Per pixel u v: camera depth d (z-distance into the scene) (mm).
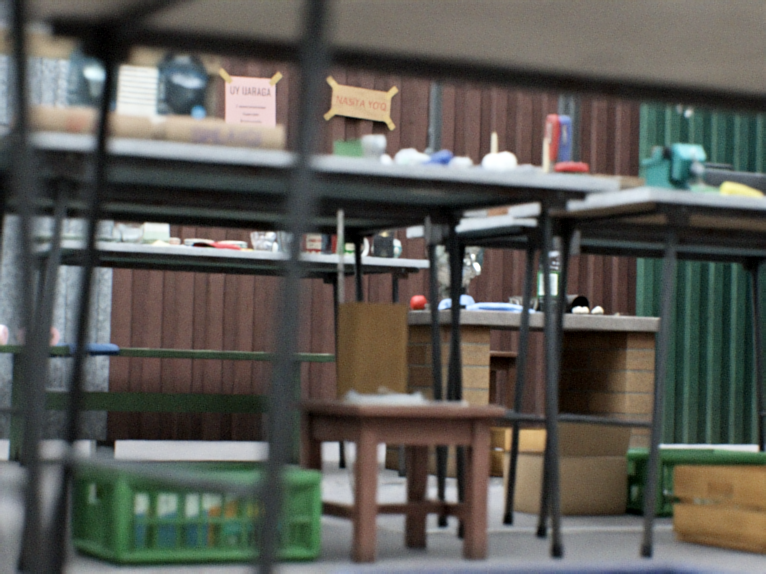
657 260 7911
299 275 1325
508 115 7609
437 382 4175
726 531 3838
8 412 3234
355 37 1919
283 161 3202
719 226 4167
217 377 6990
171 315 6936
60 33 1849
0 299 6641
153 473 1549
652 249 4974
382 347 3618
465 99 7519
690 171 3563
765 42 1885
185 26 1882
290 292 1323
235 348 7041
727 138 8094
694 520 3935
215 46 1922
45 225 6730
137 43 1884
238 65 7086
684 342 7960
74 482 1813
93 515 3333
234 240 7057
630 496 4740
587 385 6645
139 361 6875
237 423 7021
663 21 1788
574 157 4248
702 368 7998
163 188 3675
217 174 3189
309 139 1332
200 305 6988
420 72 2027
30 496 1263
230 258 5780
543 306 3542
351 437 3416
